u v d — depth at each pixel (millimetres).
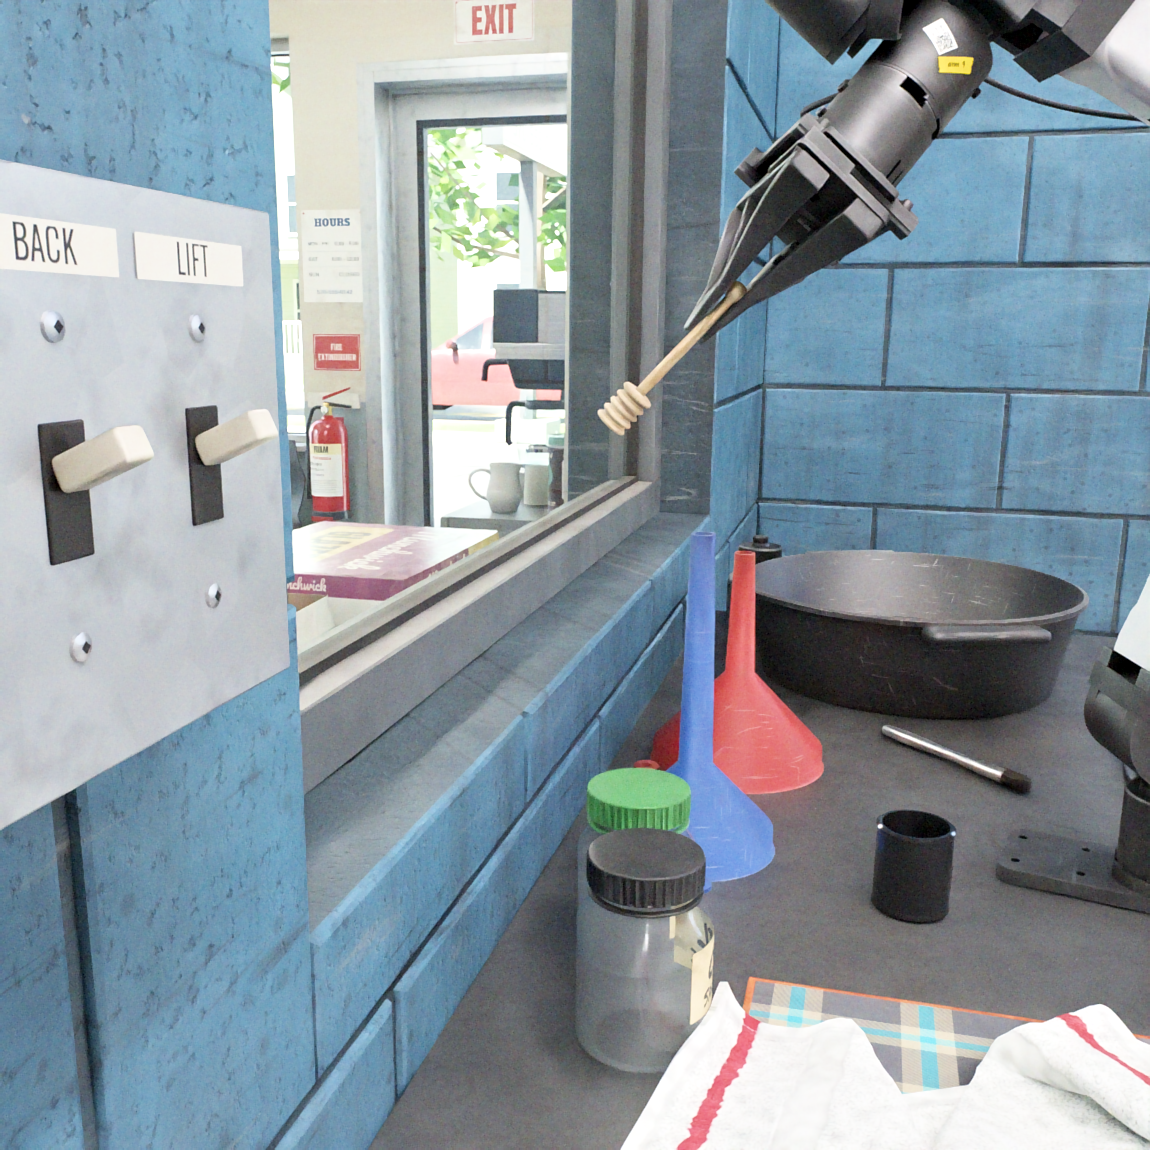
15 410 199
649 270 1389
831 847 798
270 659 291
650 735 1016
